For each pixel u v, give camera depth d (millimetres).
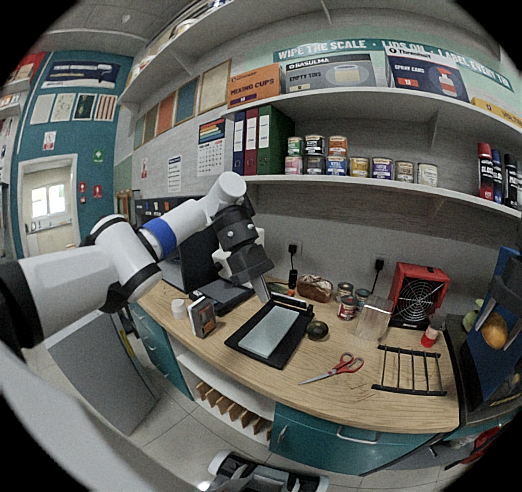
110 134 2080
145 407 745
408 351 427
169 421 748
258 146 680
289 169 670
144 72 1020
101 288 176
